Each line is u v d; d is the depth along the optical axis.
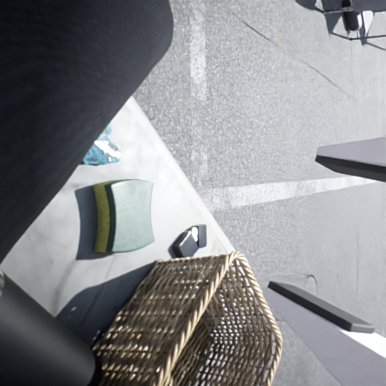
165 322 0.472
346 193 4.225
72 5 0.299
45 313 0.358
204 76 1.913
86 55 0.302
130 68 0.352
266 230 2.477
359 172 0.114
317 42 3.475
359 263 4.676
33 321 0.336
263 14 2.516
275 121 2.639
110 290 0.503
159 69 1.626
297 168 2.974
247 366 0.654
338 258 3.893
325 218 3.554
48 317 0.359
